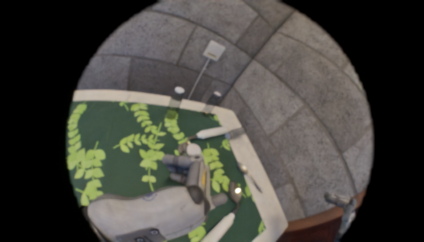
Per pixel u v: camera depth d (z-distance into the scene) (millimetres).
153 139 259
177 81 543
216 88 678
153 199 73
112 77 348
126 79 401
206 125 399
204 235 192
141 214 63
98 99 206
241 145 445
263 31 404
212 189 270
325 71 273
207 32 368
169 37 333
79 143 131
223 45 447
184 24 304
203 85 627
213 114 464
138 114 270
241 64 574
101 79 315
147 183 196
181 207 77
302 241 769
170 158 142
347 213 88
